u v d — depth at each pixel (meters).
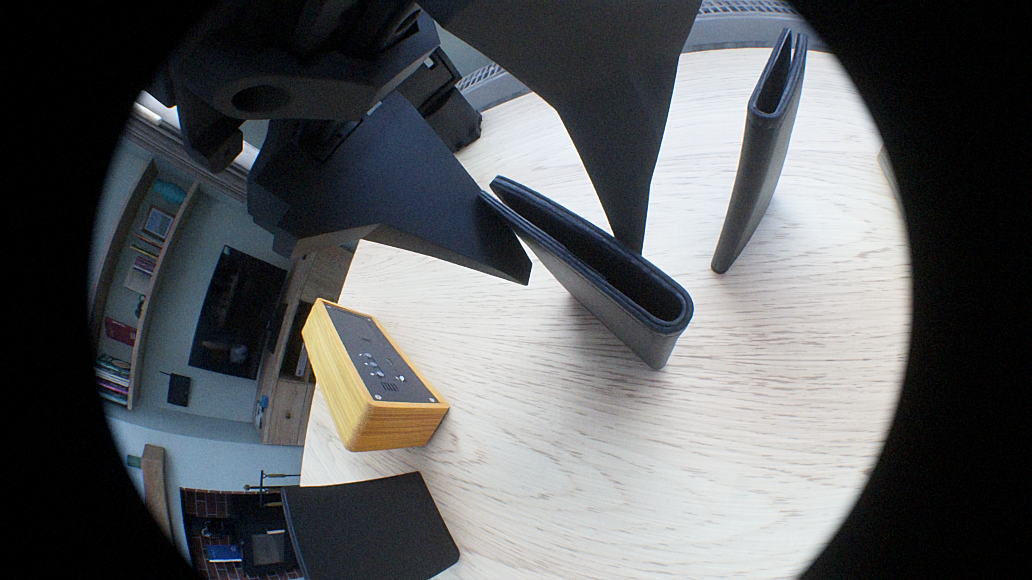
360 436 0.131
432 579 0.138
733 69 0.142
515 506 0.135
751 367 0.099
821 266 0.087
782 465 0.074
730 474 0.087
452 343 0.204
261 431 1.116
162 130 0.262
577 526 0.114
